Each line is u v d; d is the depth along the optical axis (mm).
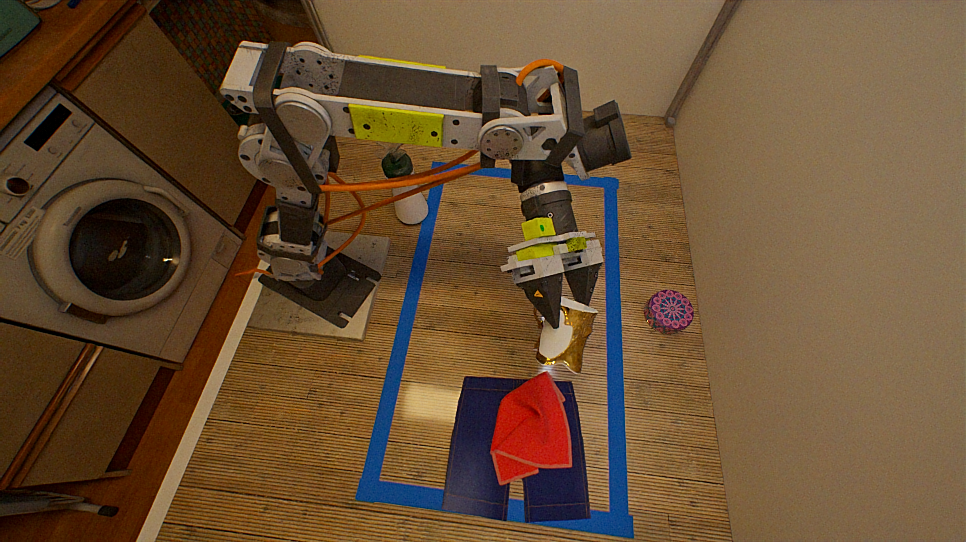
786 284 487
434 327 686
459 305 705
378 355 664
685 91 839
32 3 1027
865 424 367
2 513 971
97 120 1093
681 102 861
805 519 424
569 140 345
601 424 612
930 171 332
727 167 653
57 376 1051
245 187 1675
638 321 690
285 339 677
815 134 465
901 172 357
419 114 320
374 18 785
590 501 564
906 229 347
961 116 314
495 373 649
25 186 932
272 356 663
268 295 697
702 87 777
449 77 349
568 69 364
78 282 1052
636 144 885
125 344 1244
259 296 696
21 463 988
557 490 568
